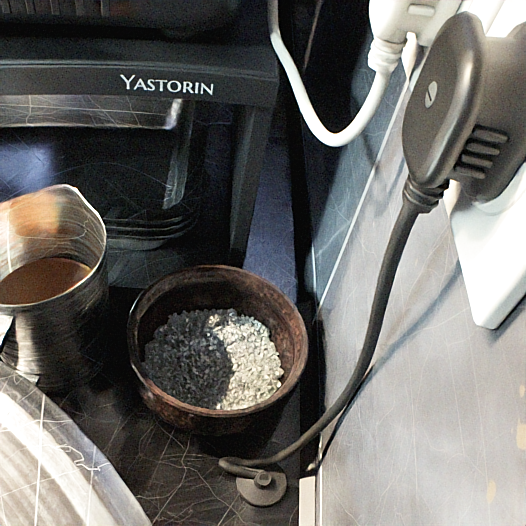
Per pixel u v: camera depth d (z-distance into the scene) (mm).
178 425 351
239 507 366
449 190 158
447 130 111
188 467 374
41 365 346
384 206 250
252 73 246
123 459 374
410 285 218
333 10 352
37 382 359
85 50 247
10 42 249
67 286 358
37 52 246
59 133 472
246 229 367
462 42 103
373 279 268
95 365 380
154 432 381
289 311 359
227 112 519
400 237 166
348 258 316
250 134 289
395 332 236
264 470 371
